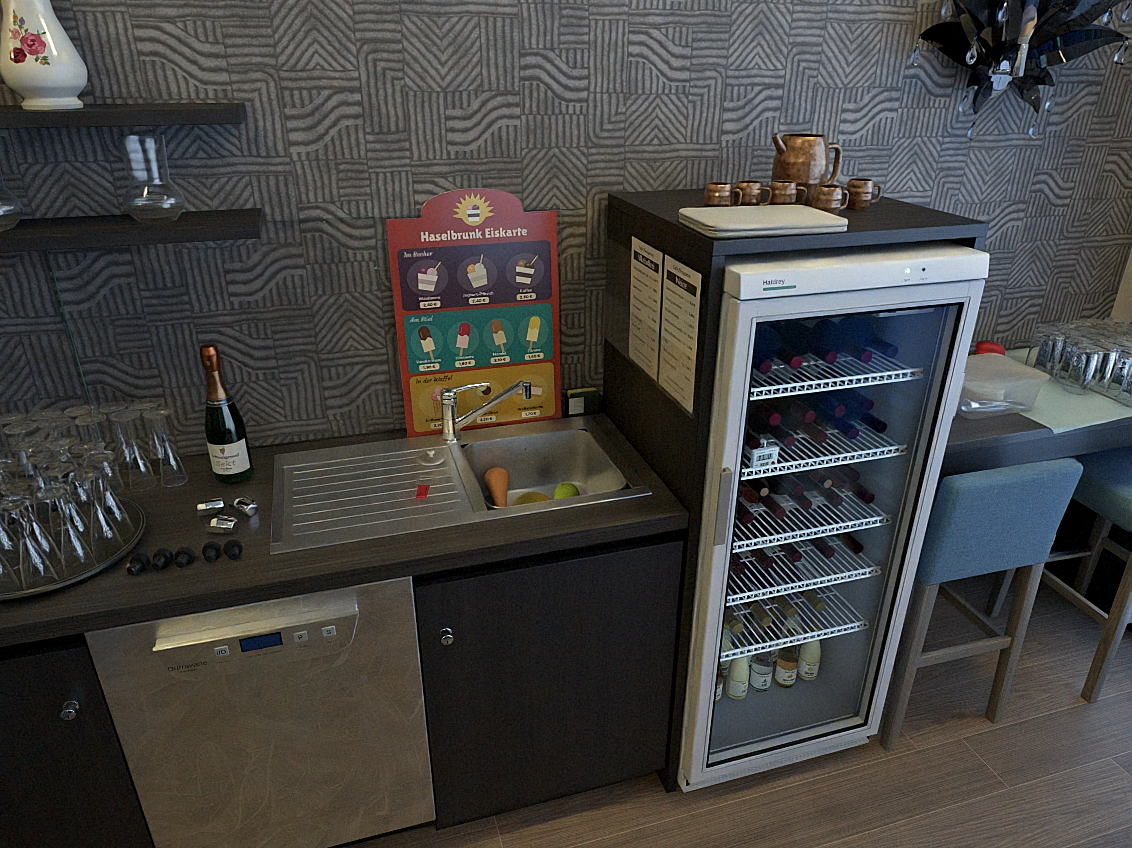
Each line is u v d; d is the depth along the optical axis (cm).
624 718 197.2
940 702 245.1
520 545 164.1
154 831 168.2
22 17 140.9
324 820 181.3
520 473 210.8
